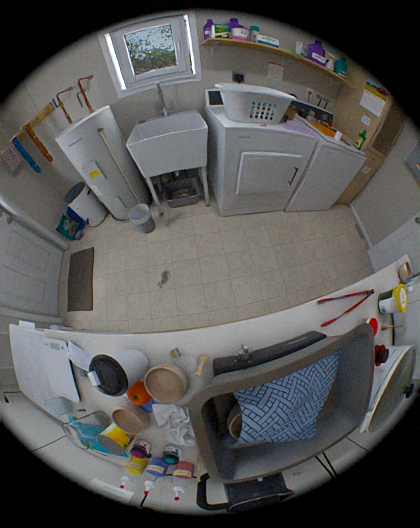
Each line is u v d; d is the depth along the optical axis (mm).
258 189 1105
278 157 805
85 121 514
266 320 332
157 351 325
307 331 310
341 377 175
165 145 819
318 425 131
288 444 118
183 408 257
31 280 950
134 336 339
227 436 152
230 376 202
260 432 123
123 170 1024
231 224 1460
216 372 247
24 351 346
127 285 1326
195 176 1732
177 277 1321
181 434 212
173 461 153
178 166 1021
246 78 610
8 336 459
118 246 1474
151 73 516
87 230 1601
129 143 795
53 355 296
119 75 466
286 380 197
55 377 266
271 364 207
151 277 1337
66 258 1496
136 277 1346
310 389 179
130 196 1309
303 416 167
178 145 839
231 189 1135
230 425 144
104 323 1213
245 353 265
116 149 873
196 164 1029
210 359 312
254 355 272
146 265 1379
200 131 754
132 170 1161
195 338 332
